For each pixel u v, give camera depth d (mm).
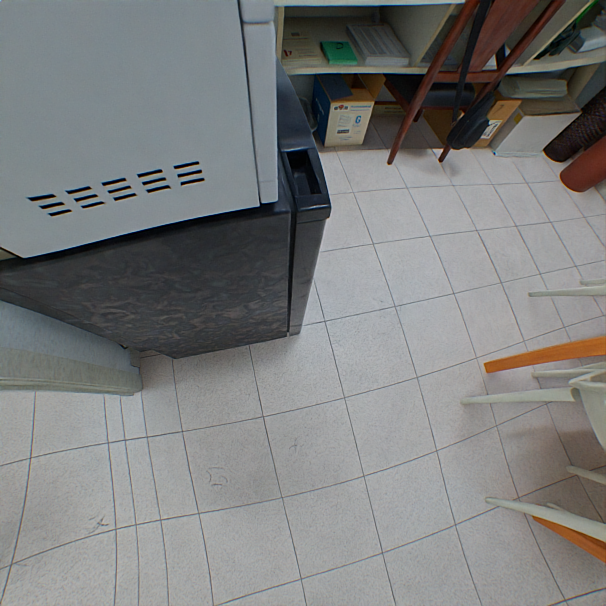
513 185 1617
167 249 393
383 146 1607
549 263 1435
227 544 914
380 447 1072
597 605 936
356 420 1102
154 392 1077
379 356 1192
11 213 258
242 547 915
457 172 1595
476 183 1581
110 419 1025
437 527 975
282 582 884
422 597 895
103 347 869
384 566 921
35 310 443
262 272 544
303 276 609
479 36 883
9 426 979
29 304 419
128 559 872
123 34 157
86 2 144
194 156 265
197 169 283
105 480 948
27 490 916
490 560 946
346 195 1451
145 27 156
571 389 750
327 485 1014
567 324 1315
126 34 157
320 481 1017
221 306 663
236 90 209
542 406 1161
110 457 977
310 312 1233
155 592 848
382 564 923
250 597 862
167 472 982
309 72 999
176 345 898
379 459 1057
